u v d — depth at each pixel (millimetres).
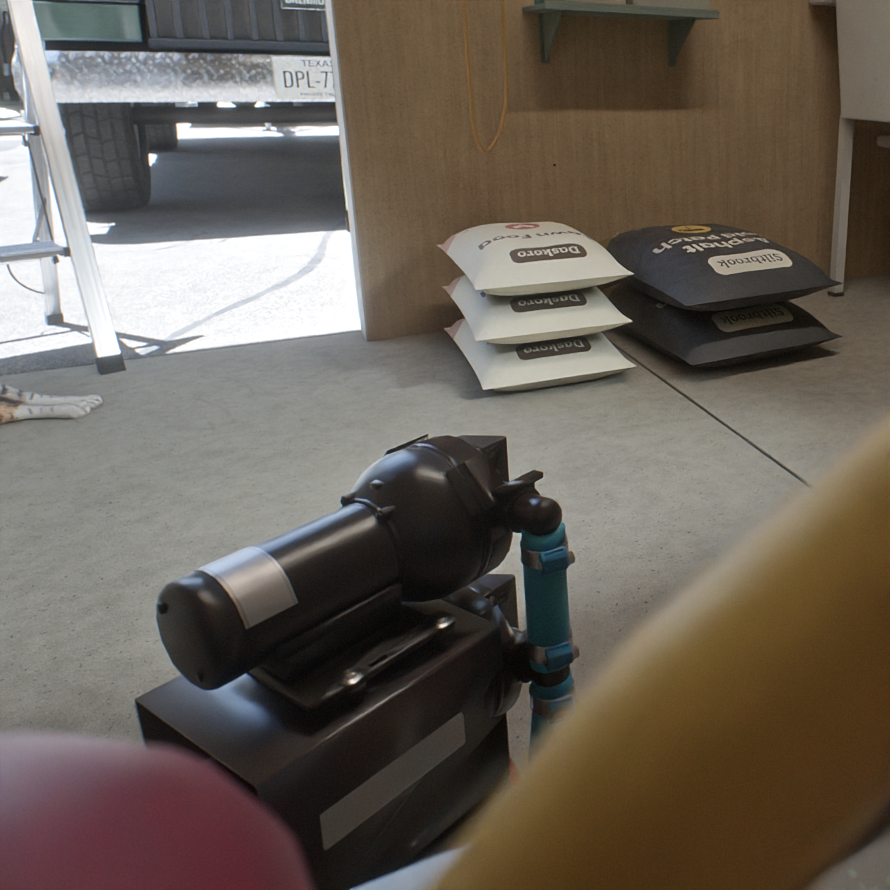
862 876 266
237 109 4018
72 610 1052
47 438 1527
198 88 3197
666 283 1912
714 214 2526
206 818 95
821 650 61
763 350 1934
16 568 1134
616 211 2366
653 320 2031
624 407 1723
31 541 1199
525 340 1747
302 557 532
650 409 1716
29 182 4655
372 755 538
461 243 1899
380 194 2049
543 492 1373
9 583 1100
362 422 1627
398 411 1681
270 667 529
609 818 59
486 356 1792
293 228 3506
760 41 2484
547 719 637
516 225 1952
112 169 3569
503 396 1768
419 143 2069
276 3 3314
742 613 63
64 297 2430
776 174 2608
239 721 522
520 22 2130
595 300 1830
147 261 2883
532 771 65
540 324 1742
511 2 2109
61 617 1037
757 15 2462
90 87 3031
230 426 1597
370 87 1989
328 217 3771
